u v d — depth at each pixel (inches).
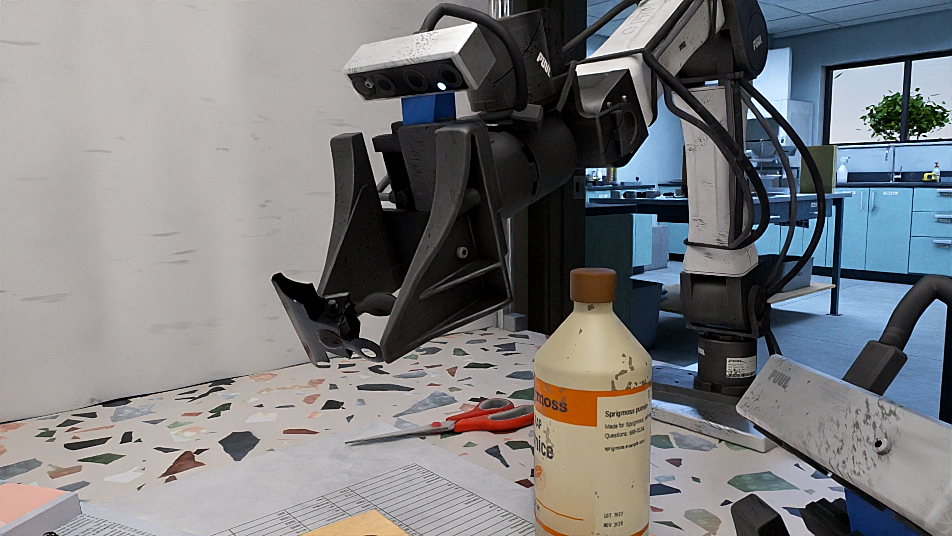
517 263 68.21
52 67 29.63
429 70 13.99
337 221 15.54
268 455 25.71
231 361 35.93
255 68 35.27
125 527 18.05
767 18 249.44
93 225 31.38
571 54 63.48
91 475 24.19
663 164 310.48
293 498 22.22
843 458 7.26
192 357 34.61
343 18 38.31
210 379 35.38
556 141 17.49
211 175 34.46
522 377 35.32
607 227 86.03
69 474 24.30
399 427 28.46
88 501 22.22
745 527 9.47
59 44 29.78
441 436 27.41
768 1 223.65
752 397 9.25
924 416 6.73
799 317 185.31
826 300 209.48
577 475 17.26
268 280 36.69
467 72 13.58
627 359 17.15
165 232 33.23
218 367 35.59
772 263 175.25
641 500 17.70
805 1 225.60
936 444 6.40
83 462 25.33
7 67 28.54
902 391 121.70
